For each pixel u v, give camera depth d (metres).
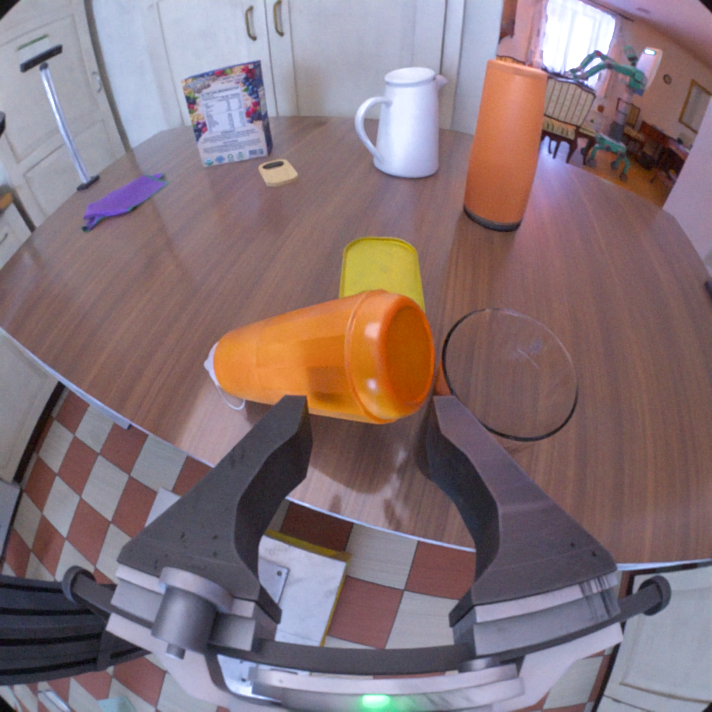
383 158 0.462
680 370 0.277
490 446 0.097
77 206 0.535
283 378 0.159
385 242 0.255
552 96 1.673
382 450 0.245
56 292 0.361
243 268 0.358
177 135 0.726
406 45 0.551
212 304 0.328
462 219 0.412
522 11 2.321
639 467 0.221
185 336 0.305
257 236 0.392
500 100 0.260
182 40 0.572
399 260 0.243
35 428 0.955
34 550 0.698
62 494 0.861
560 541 0.064
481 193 0.367
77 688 0.393
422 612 0.738
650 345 0.298
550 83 1.576
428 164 0.459
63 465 0.928
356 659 0.050
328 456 0.242
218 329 0.309
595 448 0.236
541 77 0.221
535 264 0.364
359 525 0.892
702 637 0.225
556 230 0.412
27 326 0.326
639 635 0.449
